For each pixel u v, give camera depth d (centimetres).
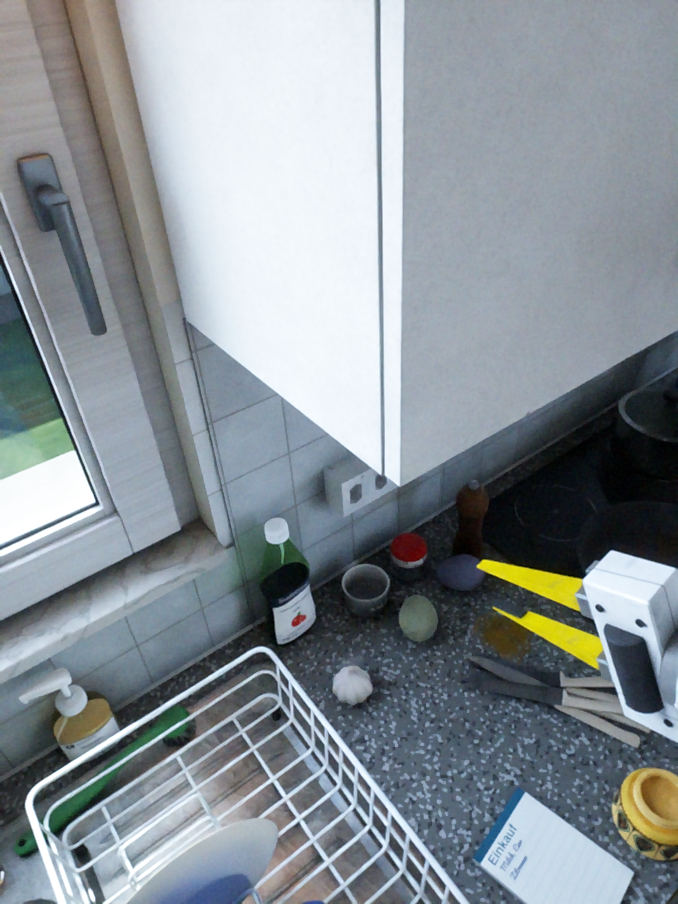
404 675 95.3
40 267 61.5
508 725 88.7
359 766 73.1
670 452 120.6
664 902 72.1
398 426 43.7
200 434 79.0
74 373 68.7
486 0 31.3
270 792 83.6
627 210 47.4
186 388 74.5
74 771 86.5
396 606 105.0
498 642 98.8
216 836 60.5
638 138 44.0
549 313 47.8
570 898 72.1
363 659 97.7
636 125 43.2
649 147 45.3
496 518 118.6
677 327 62.4
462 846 77.3
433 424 45.7
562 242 44.5
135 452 78.2
